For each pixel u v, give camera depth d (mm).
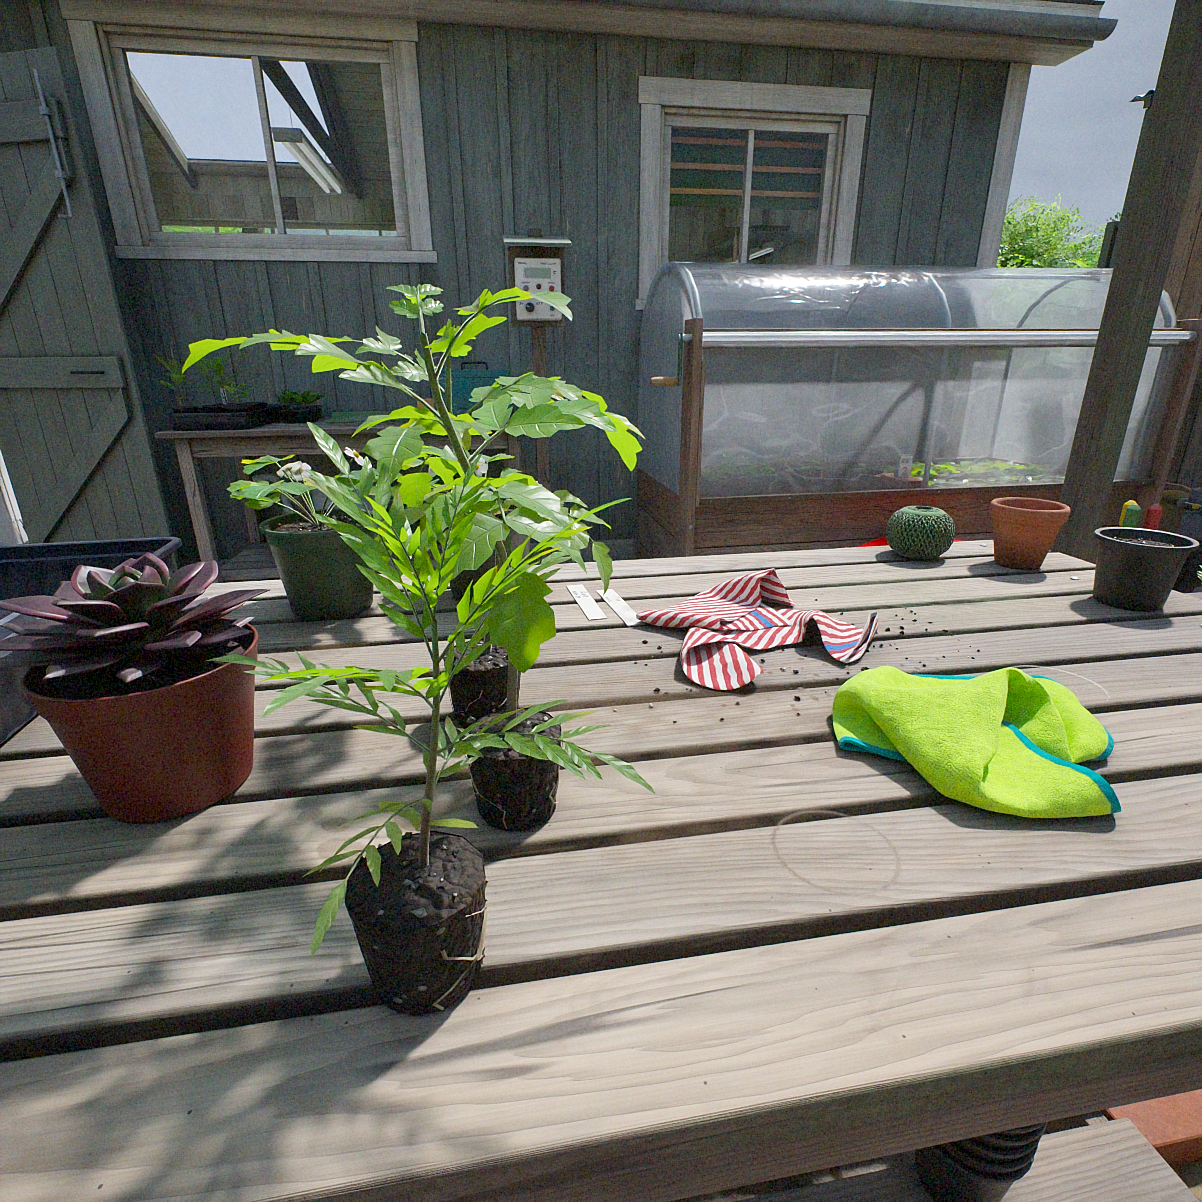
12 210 2363
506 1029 237
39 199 2301
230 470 2945
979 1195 601
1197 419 3078
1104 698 462
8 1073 223
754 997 248
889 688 404
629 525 3341
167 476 2910
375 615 630
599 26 2574
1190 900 290
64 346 2504
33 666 315
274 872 311
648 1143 207
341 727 440
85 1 2343
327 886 302
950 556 796
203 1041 233
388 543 225
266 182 5569
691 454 2275
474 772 330
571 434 3143
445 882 237
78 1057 228
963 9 2564
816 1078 220
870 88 2861
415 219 2734
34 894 299
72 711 304
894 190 3016
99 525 2754
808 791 365
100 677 343
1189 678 489
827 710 449
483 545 224
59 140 2215
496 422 292
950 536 758
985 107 2962
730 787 369
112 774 325
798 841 327
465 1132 205
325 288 2770
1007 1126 284
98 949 270
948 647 545
